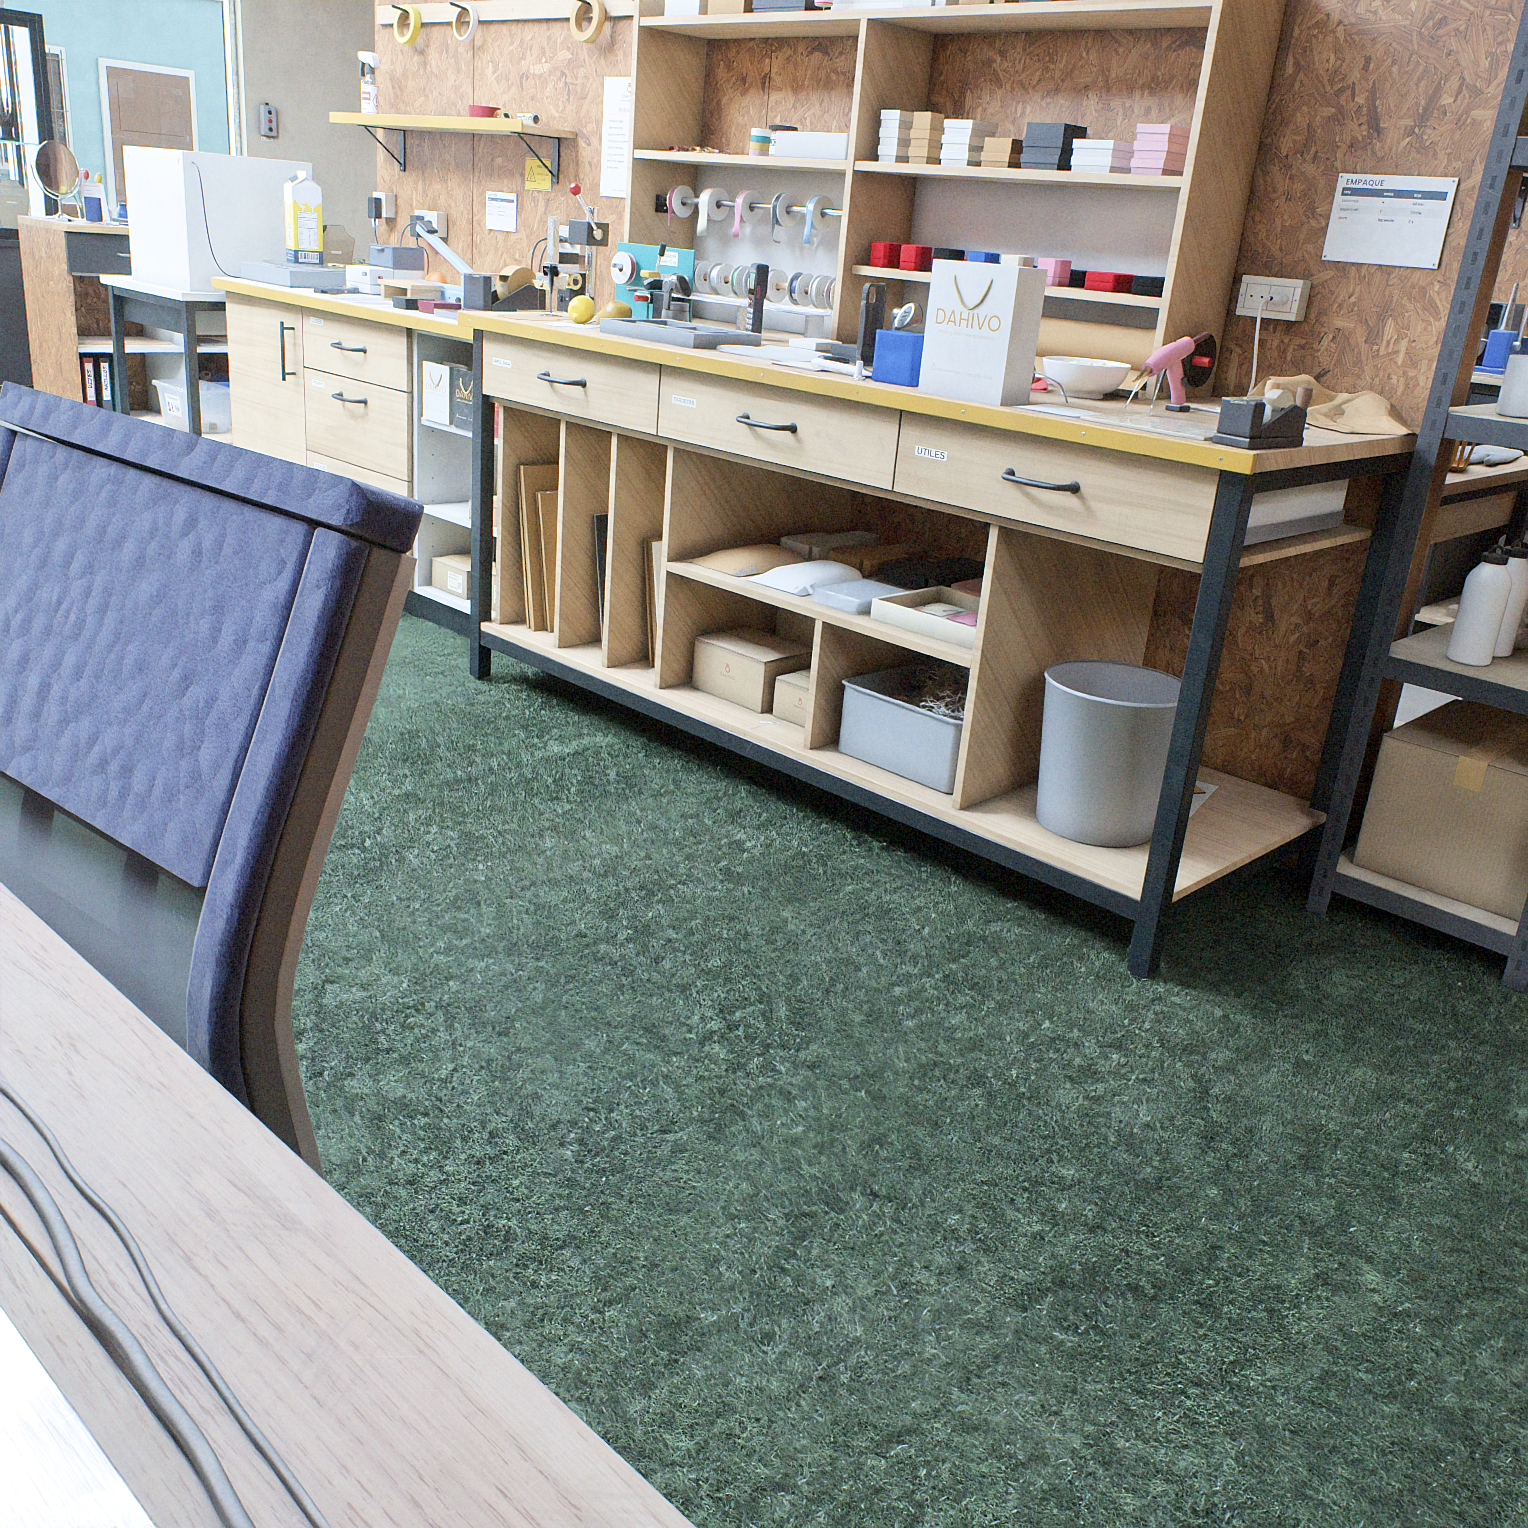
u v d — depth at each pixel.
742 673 3.147
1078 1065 2.191
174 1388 0.574
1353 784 2.676
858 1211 1.831
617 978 2.331
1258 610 2.917
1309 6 2.630
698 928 2.516
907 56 3.134
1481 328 2.595
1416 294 2.597
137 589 0.985
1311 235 2.704
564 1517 0.532
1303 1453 1.516
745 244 3.666
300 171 4.435
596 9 3.819
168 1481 0.534
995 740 2.722
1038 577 2.659
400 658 3.809
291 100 8.179
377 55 4.466
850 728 2.909
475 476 3.511
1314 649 2.853
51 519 1.058
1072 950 2.553
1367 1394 1.610
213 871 0.894
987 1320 1.667
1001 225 3.142
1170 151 2.680
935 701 2.838
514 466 3.505
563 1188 1.816
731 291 3.520
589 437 3.344
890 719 2.830
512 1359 0.601
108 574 1.007
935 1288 1.700
